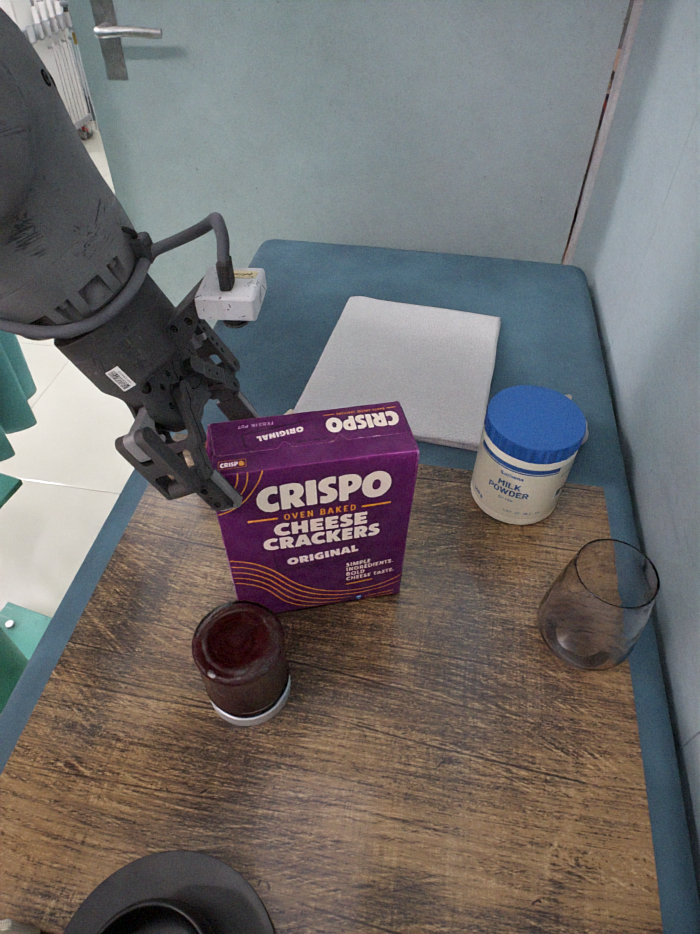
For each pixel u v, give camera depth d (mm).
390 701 544
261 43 1082
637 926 425
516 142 1175
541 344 919
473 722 531
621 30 1023
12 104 253
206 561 649
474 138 1176
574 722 530
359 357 881
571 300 1005
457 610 608
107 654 575
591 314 986
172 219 1344
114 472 1696
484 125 1157
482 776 500
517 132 1161
